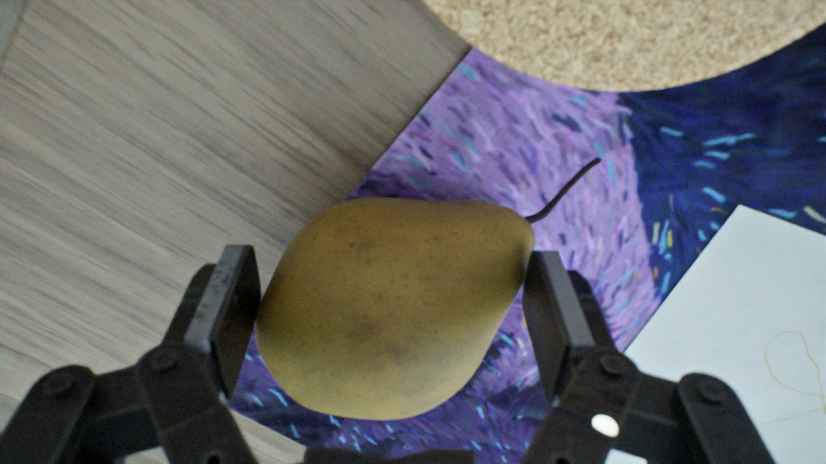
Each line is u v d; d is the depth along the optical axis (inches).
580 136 6.50
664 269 7.53
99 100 6.32
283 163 6.74
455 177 6.78
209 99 6.31
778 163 6.69
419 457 3.81
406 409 5.60
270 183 6.88
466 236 5.67
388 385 5.30
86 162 6.74
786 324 7.99
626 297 7.78
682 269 7.53
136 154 6.68
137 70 6.14
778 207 7.01
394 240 5.34
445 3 4.62
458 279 5.43
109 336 8.25
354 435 9.39
